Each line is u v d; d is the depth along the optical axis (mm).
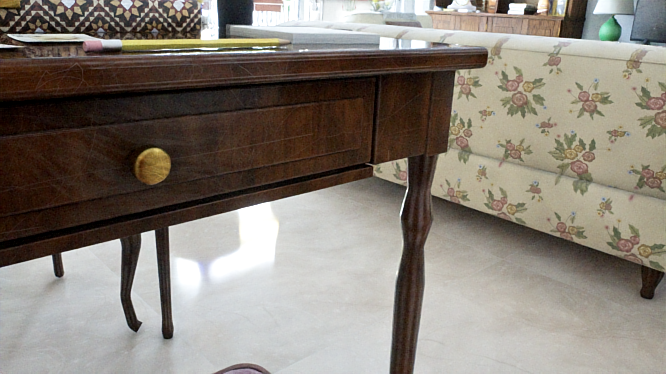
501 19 4930
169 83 359
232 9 755
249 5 767
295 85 465
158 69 351
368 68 481
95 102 356
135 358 1236
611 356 1318
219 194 442
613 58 1496
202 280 1600
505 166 1818
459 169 1951
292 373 1211
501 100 1770
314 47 473
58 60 312
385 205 2284
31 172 336
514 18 4836
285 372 1213
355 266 1730
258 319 1414
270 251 1809
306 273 1671
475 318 1462
